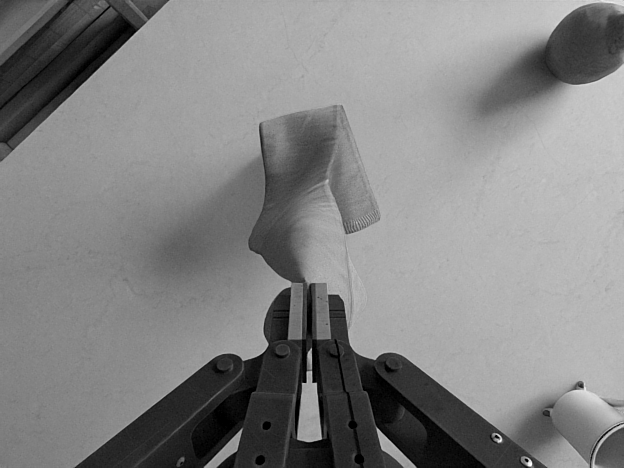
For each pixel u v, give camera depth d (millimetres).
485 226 428
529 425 461
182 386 118
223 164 410
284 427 101
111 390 437
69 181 406
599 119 418
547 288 440
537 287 440
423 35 400
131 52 392
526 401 457
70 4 642
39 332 426
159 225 416
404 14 397
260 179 413
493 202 425
